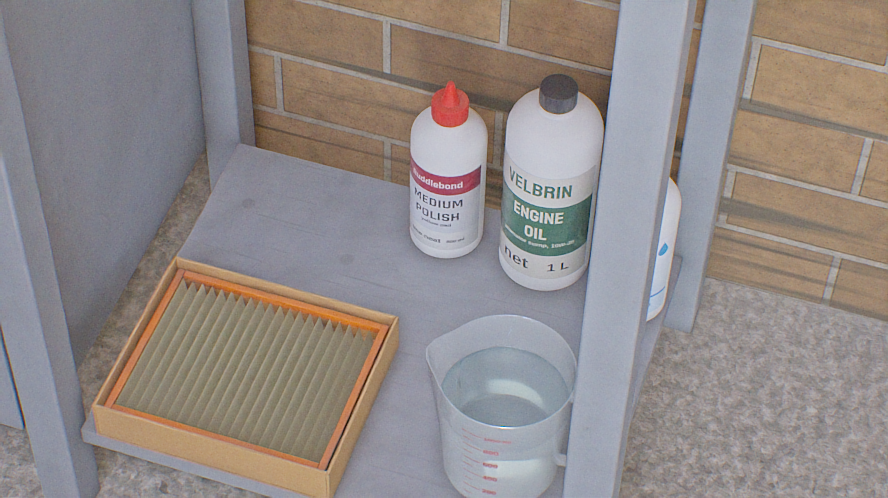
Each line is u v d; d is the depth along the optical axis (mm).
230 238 1900
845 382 1949
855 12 1712
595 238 1297
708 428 1910
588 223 1814
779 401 1932
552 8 1825
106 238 1802
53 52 1580
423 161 1792
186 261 1823
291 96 2036
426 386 1788
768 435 1905
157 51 1806
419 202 1839
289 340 1788
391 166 2067
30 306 1582
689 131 1772
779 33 1758
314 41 1963
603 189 1258
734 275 2019
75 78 1637
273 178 1953
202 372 1756
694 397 1934
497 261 1887
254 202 1931
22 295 1574
